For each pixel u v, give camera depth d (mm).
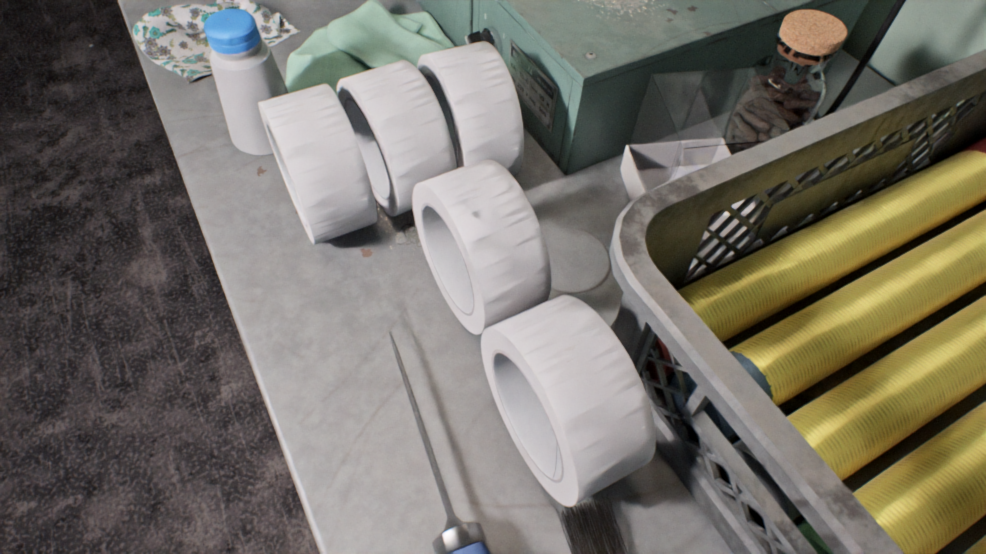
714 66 514
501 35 531
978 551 316
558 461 356
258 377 409
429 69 456
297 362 416
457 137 442
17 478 1166
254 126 507
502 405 379
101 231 1519
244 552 1102
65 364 1306
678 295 299
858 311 385
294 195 479
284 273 459
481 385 410
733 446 344
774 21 510
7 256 1466
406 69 433
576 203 508
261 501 1154
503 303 372
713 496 346
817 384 404
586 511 357
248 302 443
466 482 372
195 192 503
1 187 1594
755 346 371
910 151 458
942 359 366
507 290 368
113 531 1116
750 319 396
